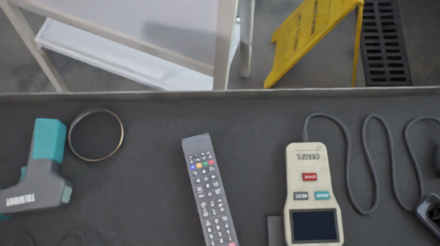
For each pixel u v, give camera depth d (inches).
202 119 24.29
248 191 22.97
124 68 45.82
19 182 21.36
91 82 61.87
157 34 35.47
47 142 22.02
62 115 24.12
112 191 22.75
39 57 49.16
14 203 20.94
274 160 23.59
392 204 22.95
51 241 21.80
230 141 23.89
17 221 22.09
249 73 62.24
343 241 22.22
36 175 21.45
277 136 24.07
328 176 22.42
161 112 24.36
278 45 60.68
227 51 33.17
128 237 21.98
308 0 53.36
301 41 51.82
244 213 22.56
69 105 24.34
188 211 22.51
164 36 35.34
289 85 62.63
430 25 66.84
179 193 22.82
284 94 24.36
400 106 24.92
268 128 24.22
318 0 49.91
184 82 45.47
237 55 64.06
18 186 21.24
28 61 62.71
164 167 23.28
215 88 39.53
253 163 23.50
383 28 66.48
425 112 24.83
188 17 31.65
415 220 22.70
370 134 24.27
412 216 22.77
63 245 21.75
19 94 23.18
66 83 61.70
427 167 23.71
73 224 22.12
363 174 23.47
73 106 24.33
